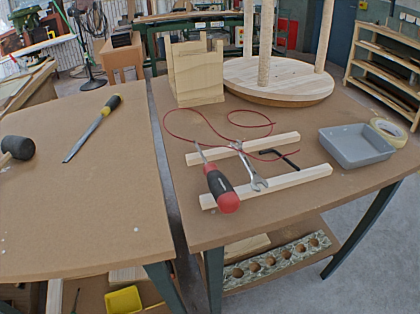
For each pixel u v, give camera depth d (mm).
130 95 705
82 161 457
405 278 824
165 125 549
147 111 610
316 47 3699
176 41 3028
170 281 441
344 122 544
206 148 473
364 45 2116
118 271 771
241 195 358
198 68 565
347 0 2637
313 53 3823
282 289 895
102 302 705
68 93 2761
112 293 709
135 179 411
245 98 634
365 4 2178
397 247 963
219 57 561
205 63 562
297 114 574
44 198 376
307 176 380
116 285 751
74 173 428
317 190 374
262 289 903
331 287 872
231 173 415
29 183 408
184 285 933
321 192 370
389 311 726
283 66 737
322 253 786
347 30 2880
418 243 952
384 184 390
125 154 468
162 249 304
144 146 487
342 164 409
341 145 464
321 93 568
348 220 1137
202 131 522
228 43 4290
